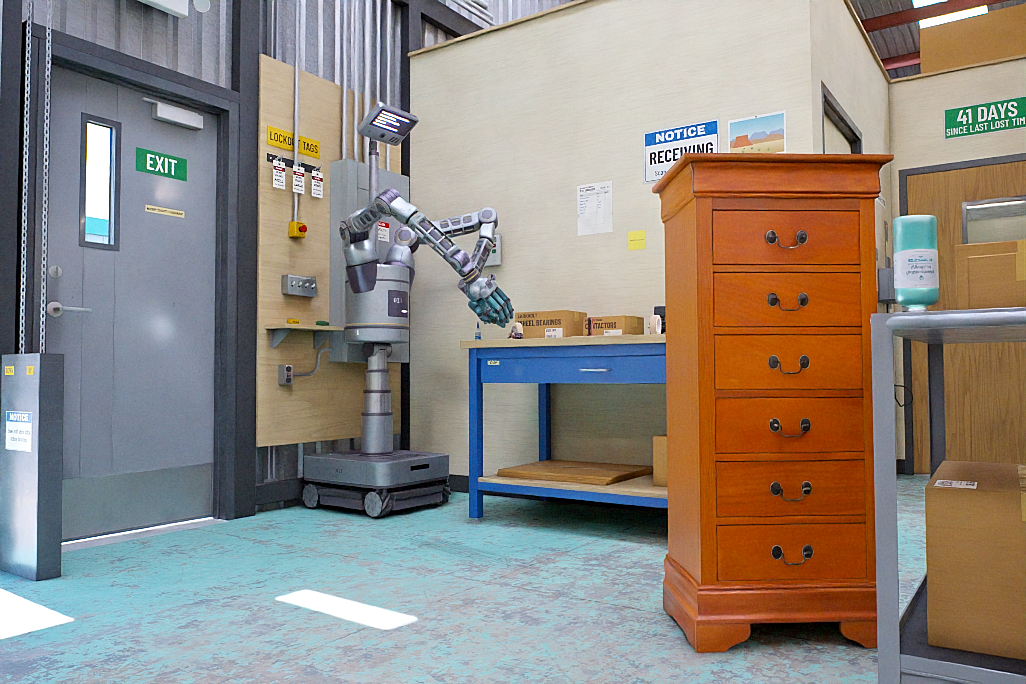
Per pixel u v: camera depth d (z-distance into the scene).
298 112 4.226
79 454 3.339
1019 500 1.400
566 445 4.310
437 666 1.913
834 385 2.057
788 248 2.054
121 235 3.517
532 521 3.785
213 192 3.917
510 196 4.571
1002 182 5.145
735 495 2.034
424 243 4.442
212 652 2.014
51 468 2.761
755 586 2.019
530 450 4.442
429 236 3.608
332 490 4.039
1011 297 1.376
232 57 4.002
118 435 3.483
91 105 3.418
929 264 1.426
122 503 3.489
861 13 12.071
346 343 4.317
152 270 3.637
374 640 2.102
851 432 2.054
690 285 2.116
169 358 3.697
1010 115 5.127
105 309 3.449
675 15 4.018
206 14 3.895
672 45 4.023
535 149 4.482
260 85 4.057
